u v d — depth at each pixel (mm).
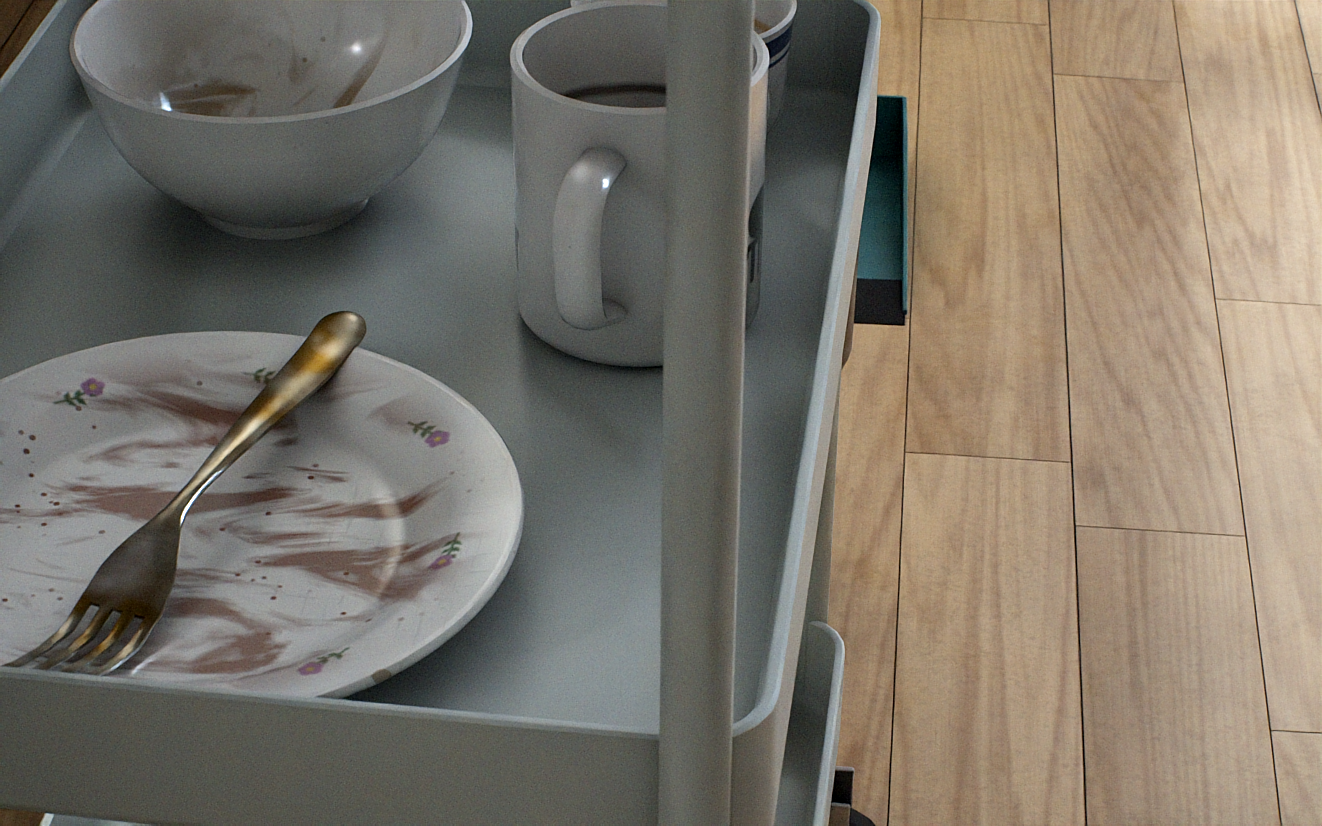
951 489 1573
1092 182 1872
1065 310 1734
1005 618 1476
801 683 1223
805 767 1194
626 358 898
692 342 603
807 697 1225
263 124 903
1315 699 1423
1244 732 1400
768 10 1006
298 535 817
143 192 998
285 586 796
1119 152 1908
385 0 1010
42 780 718
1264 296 1753
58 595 791
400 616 770
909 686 1428
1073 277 1768
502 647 785
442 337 920
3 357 906
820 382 816
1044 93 1979
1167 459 1601
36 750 713
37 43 998
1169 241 1808
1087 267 1778
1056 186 1866
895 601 1487
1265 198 1859
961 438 1615
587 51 916
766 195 1001
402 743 695
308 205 941
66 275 950
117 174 1009
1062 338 1707
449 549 796
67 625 773
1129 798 1358
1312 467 1596
